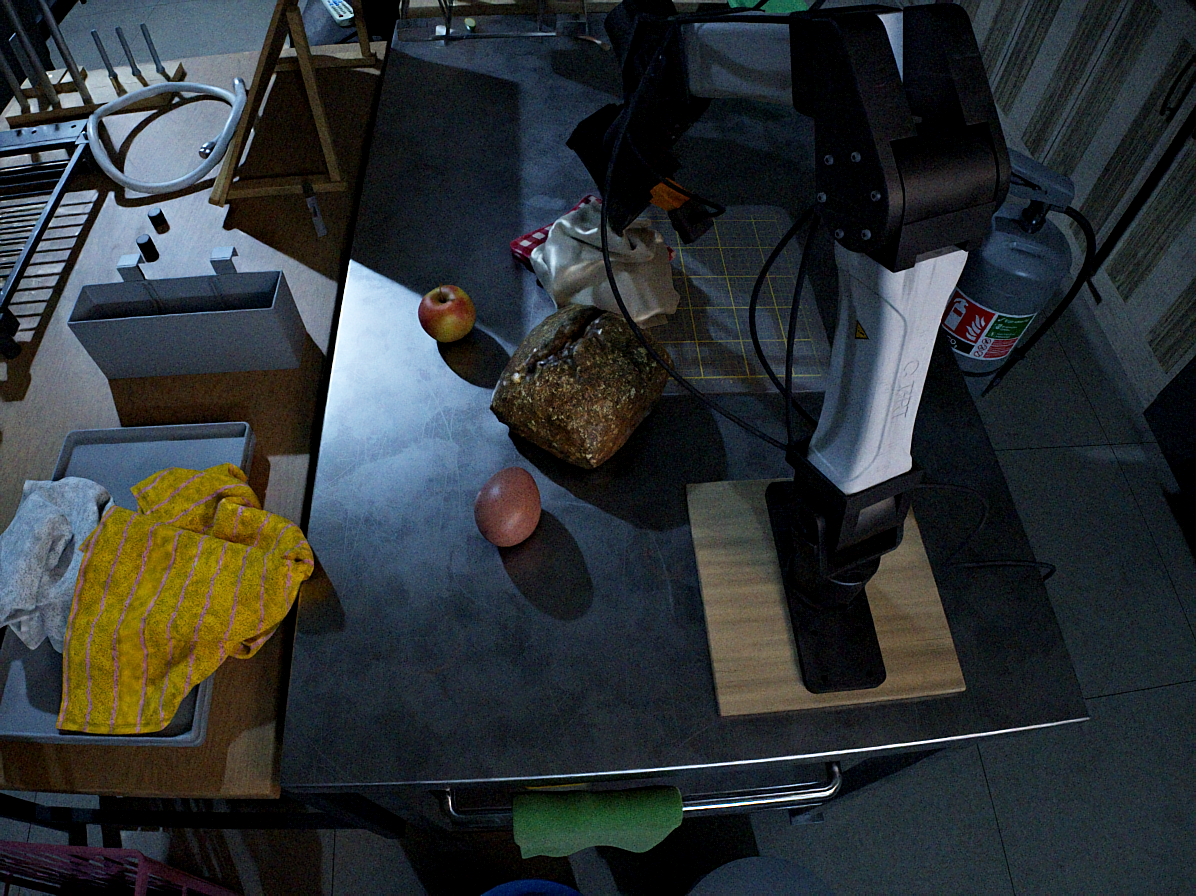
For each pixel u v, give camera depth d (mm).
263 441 796
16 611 642
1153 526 1625
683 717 613
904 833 1273
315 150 1075
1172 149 1946
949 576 686
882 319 436
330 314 897
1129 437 1763
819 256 915
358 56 1197
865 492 525
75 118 1134
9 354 845
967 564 682
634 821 612
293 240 967
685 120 628
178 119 1124
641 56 578
